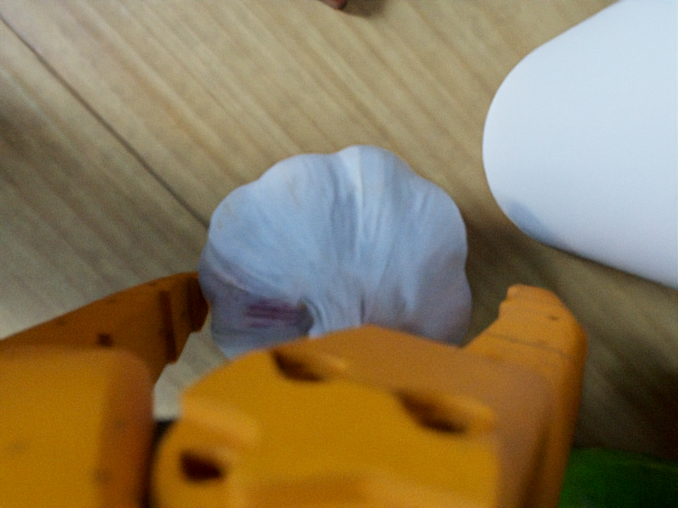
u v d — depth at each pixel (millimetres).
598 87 75
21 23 122
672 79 59
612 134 70
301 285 88
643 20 69
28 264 129
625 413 138
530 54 122
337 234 90
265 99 126
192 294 109
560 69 91
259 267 92
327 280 86
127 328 84
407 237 92
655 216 66
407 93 126
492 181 125
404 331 91
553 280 133
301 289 87
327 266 88
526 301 92
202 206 128
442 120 127
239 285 94
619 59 71
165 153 127
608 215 77
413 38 124
